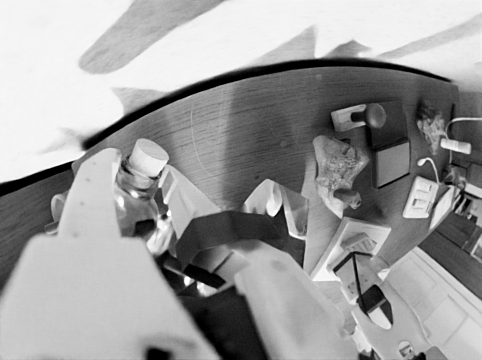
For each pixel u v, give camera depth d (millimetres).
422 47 89
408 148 211
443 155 246
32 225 81
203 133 192
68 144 136
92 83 72
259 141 202
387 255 309
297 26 100
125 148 185
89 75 61
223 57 139
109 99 115
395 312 92
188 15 61
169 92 183
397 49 123
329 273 243
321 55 176
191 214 53
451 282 570
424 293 726
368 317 120
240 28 93
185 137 191
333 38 123
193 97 178
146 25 53
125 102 145
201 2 52
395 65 199
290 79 181
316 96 190
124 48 62
